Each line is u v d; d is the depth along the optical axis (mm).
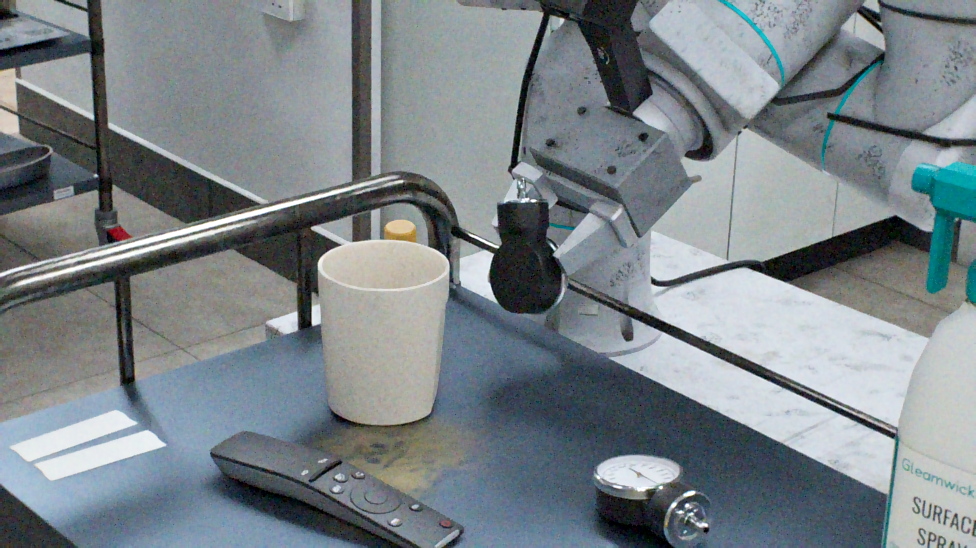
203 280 3456
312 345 1343
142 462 1178
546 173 1305
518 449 1207
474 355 1334
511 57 2911
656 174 1263
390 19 3124
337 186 1359
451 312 1402
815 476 1184
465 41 2988
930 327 3348
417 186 1395
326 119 3263
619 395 1282
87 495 1138
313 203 1337
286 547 1089
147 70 3696
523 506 1140
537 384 1294
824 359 1730
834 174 1372
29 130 4141
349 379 1217
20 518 1137
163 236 1264
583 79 1634
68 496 1137
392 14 3117
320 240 3357
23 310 3312
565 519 1127
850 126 1339
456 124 3056
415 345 1207
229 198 3562
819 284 3516
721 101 1258
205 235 1280
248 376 1294
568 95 1644
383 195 1374
